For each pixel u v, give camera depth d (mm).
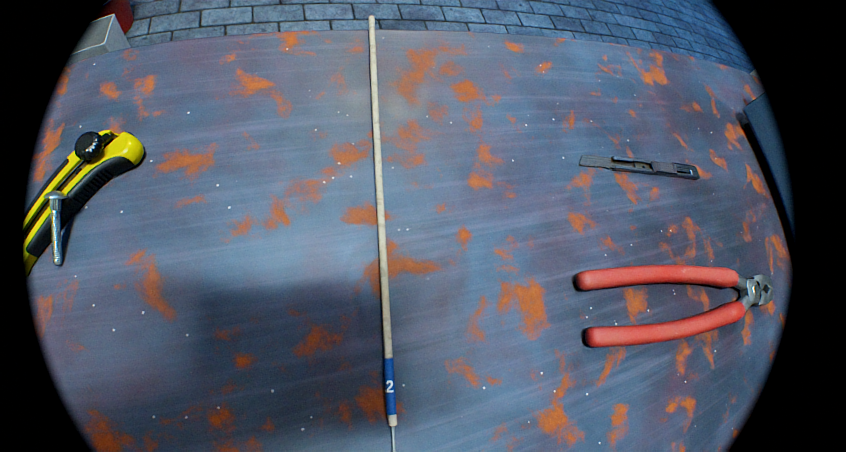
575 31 1614
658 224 266
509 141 256
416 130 241
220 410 164
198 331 173
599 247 245
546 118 273
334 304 193
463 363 199
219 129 210
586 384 211
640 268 233
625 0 1858
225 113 214
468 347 202
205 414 162
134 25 1095
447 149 242
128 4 1013
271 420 168
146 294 172
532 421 196
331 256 201
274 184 207
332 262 200
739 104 371
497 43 288
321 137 223
